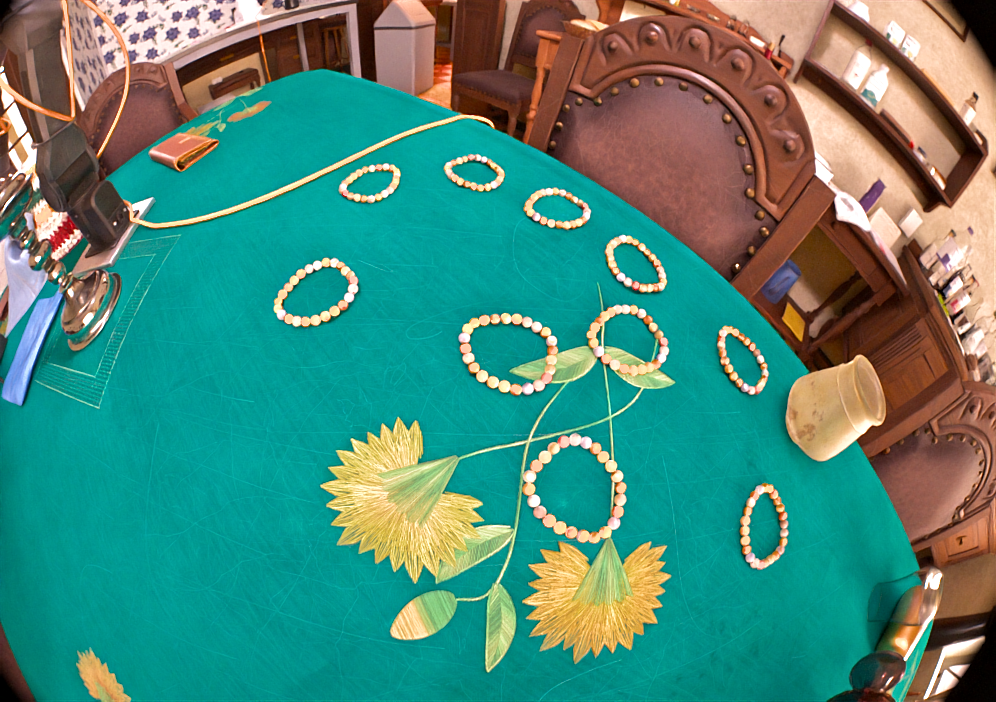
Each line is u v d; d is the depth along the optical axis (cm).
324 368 21.8
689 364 24.8
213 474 16.9
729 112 23.9
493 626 14.8
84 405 16.3
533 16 115.1
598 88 32.7
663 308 27.5
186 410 18.7
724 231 31.3
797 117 18.2
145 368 19.5
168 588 11.9
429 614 14.9
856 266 64.7
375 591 15.2
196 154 35.2
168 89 55.4
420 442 20.1
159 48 85.0
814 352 114.0
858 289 85.7
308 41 172.9
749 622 13.9
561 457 20.4
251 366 21.2
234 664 10.5
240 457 17.9
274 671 11.1
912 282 48.0
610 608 15.5
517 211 31.8
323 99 46.6
